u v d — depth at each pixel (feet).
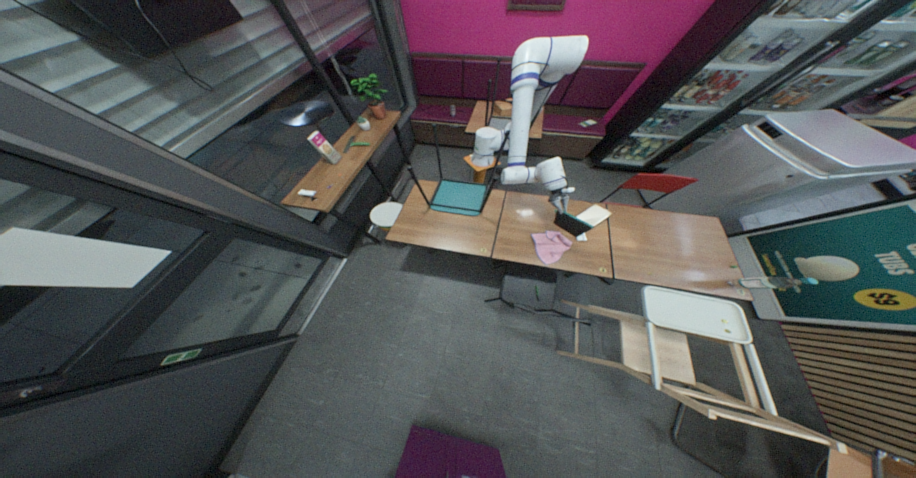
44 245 1.786
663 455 3.847
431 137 8.168
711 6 4.271
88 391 2.171
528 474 3.769
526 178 3.041
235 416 3.972
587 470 3.774
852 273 3.860
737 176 4.603
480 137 4.075
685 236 3.622
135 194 2.142
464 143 8.144
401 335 5.013
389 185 7.431
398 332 5.048
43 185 1.687
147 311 2.467
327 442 4.063
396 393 4.435
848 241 3.996
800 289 4.394
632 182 4.351
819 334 4.015
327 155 3.877
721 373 4.458
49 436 2.017
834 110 4.208
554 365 4.615
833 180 3.800
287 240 4.038
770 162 4.118
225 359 3.466
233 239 3.139
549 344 4.828
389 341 4.952
